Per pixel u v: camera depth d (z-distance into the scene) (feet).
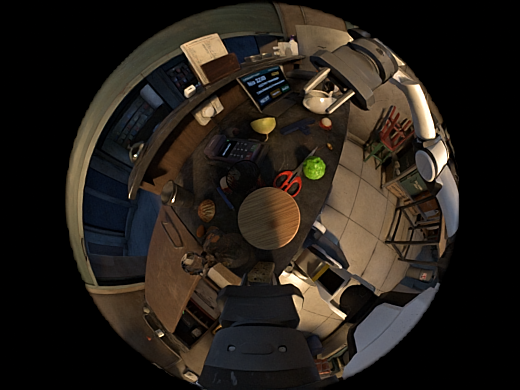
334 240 3.204
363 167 3.537
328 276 1.230
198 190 1.090
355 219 3.181
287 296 0.324
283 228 0.481
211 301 2.576
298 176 0.889
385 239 2.548
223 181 0.888
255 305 0.283
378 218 2.888
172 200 0.774
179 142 1.042
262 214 0.516
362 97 0.211
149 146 0.570
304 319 2.470
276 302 0.295
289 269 2.690
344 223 3.261
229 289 0.365
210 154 0.947
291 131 1.023
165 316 0.706
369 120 2.390
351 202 3.370
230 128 1.261
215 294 3.040
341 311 0.656
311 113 1.087
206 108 0.943
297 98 1.233
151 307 0.785
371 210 3.063
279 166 0.965
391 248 2.307
